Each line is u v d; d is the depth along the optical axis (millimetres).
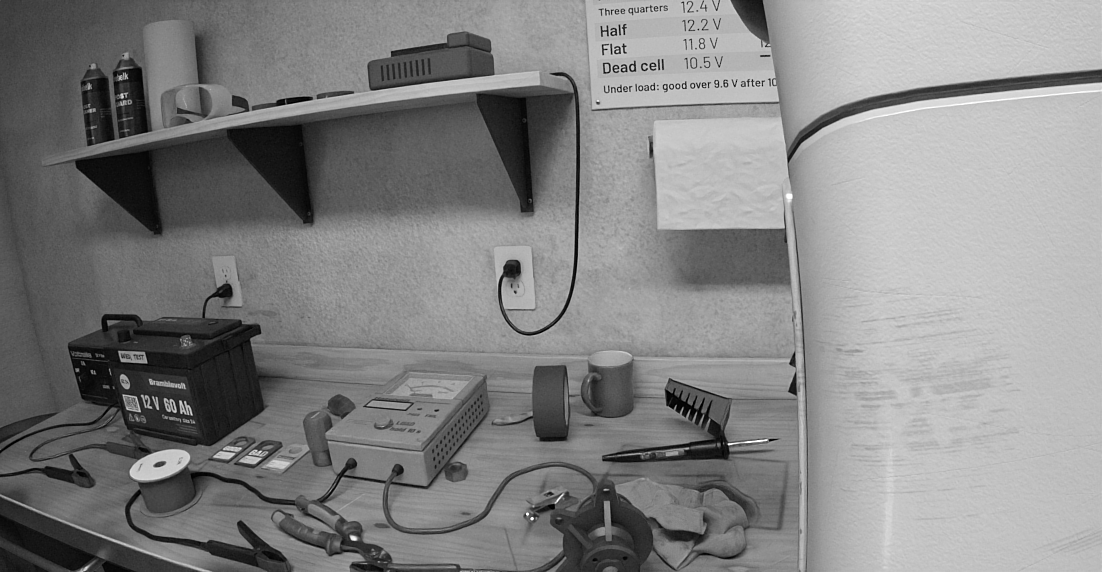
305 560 708
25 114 1393
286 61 1152
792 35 70
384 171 1160
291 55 1146
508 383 1188
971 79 56
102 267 1436
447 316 1206
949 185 57
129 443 1020
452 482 884
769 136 863
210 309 1363
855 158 63
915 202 59
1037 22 52
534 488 858
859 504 61
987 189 55
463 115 1095
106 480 885
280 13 1129
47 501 809
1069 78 51
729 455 900
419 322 1225
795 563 647
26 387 1564
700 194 904
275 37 1145
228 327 1075
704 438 959
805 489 72
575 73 1028
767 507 761
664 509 692
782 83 74
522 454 955
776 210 881
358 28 1099
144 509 803
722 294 1064
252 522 787
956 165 57
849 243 64
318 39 1124
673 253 1068
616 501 588
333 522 756
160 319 1148
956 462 55
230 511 812
